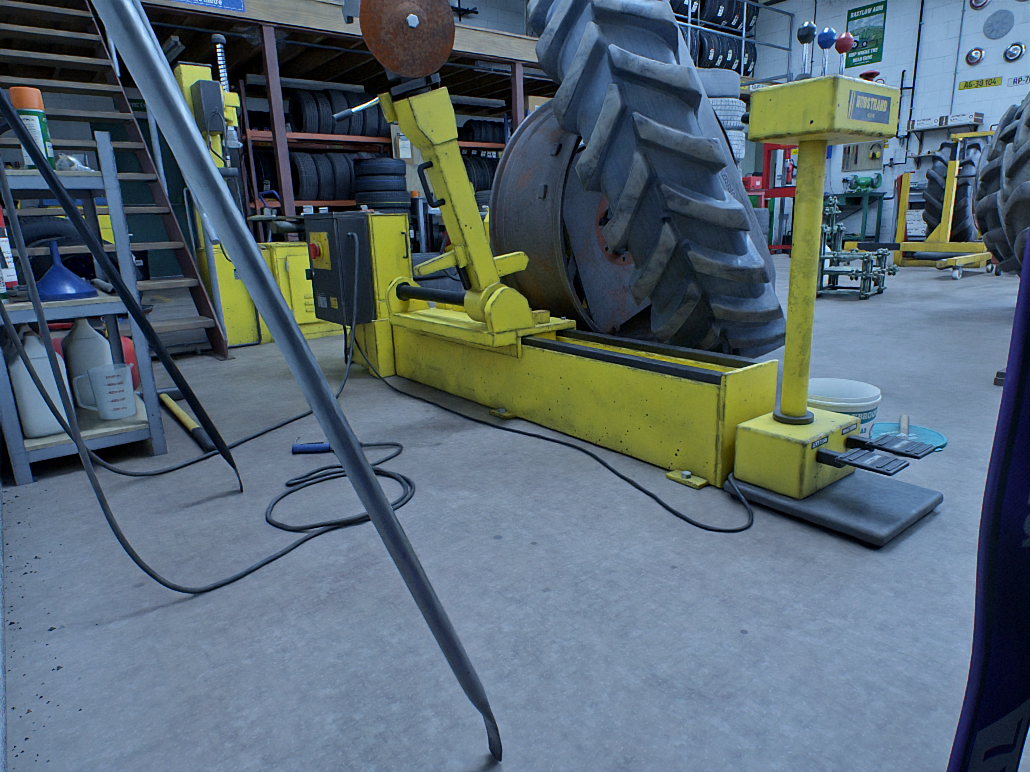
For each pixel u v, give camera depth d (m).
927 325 3.580
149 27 3.466
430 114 1.779
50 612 1.139
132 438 1.867
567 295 2.331
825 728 0.829
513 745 0.819
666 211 1.887
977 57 8.955
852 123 1.221
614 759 0.792
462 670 0.725
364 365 2.859
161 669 0.982
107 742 0.845
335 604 1.135
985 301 4.384
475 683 0.740
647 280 1.974
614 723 0.849
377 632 1.053
